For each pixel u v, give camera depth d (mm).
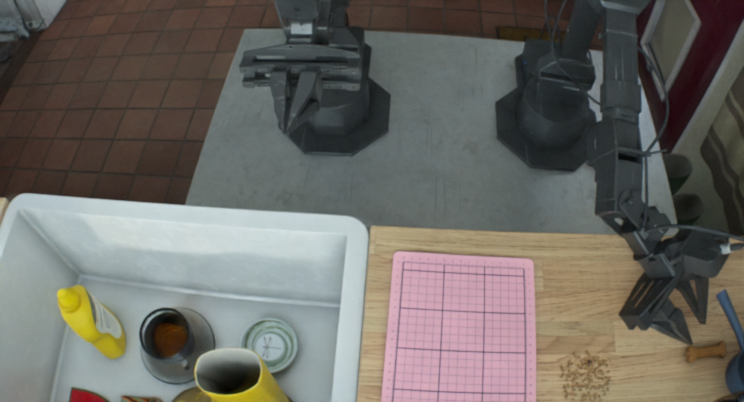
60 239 809
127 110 2031
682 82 1687
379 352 612
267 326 872
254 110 1039
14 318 704
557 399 574
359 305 656
